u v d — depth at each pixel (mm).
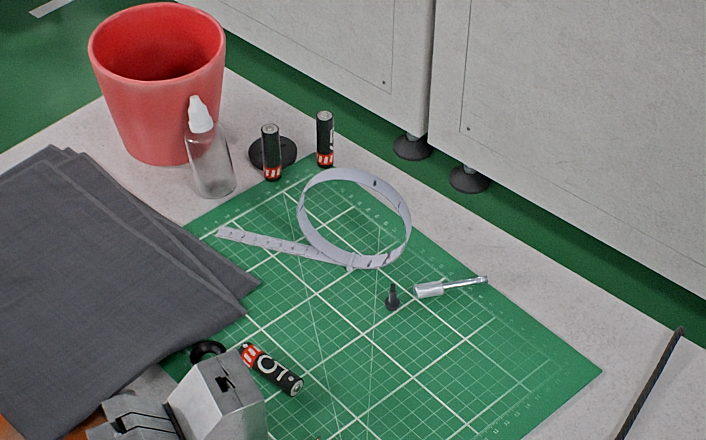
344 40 2323
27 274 801
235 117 940
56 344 753
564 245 2245
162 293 784
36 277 799
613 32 1824
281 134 924
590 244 2248
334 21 2314
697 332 2079
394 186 877
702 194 1871
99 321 767
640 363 748
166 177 884
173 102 832
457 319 773
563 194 2105
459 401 722
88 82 2640
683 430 709
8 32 2790
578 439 704
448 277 802
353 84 2379
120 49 892
